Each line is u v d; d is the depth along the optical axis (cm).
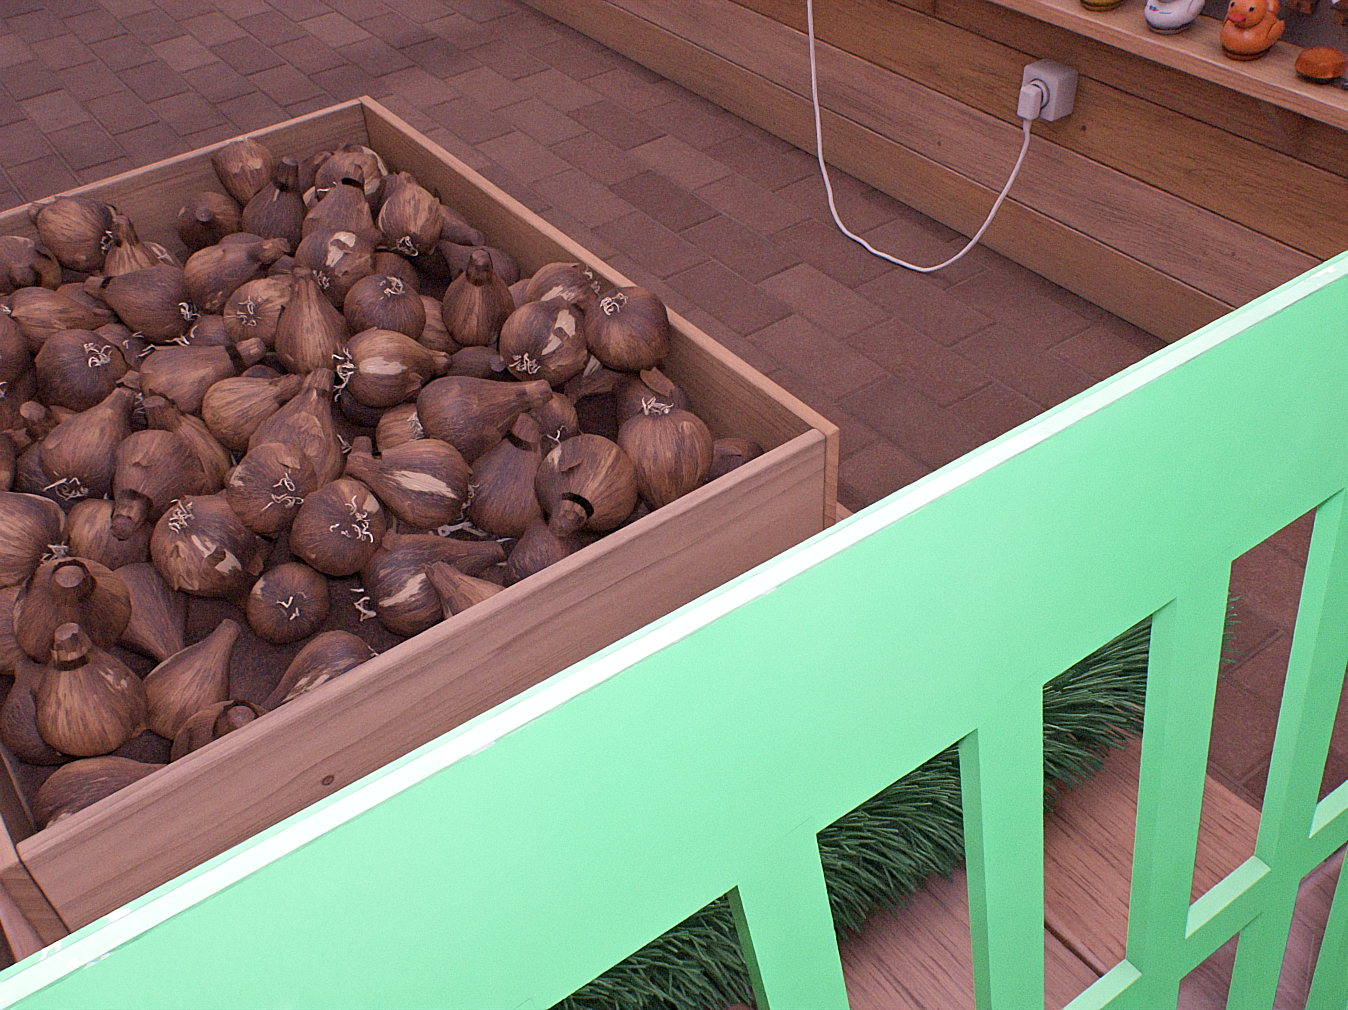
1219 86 160.9
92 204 80.4
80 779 50.8
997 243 204.8
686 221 218.8
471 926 9.9
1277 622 144.3
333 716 51.9
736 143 239.8
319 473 63.1
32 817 56.1
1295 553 152.2
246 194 87.7
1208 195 168.9
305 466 60.1
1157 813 16.2
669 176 231.4
